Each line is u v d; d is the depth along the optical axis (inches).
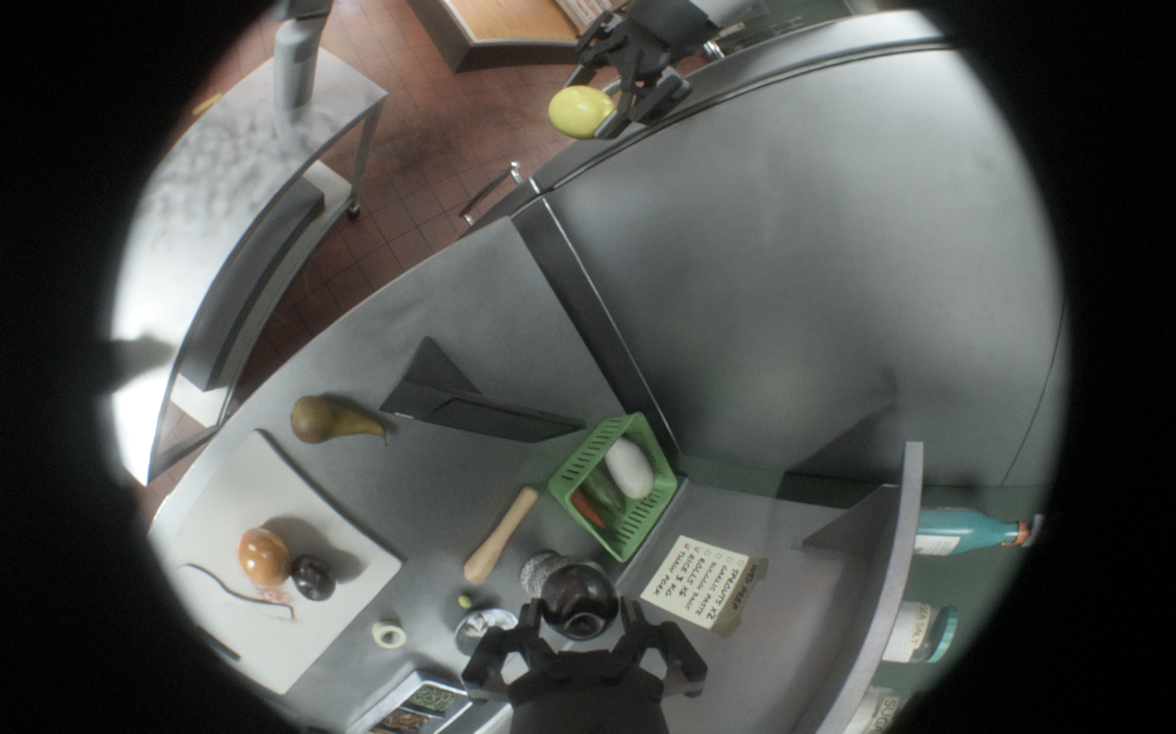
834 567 15.33
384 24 34.39
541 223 23.53
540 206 22.42
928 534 8.61
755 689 11.07
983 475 10.44
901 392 13.63
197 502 6.87
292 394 12.11
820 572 15.69
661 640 6.36
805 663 10.90
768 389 20.48
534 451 21.93
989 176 4.71
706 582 19.87
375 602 13.44
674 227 17.49
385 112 40.24
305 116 14.18
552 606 7.56
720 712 10.63
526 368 21.71
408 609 14.75
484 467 19.42
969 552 8.52
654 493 27.80
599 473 23.46
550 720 2.94
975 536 6.40
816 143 9.95
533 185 21.56
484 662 5.01
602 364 30.68
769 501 22.95
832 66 7.09
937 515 8.70
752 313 17.87
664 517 26.66
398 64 39.47
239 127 10.21
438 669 14.93
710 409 25.46
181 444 12.52
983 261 6.90
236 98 8.88
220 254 11.62
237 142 10.54
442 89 46.78
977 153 4.64
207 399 20.16
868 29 4.70
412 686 12.28
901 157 7.65
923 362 11.80
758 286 16.56
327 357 13.51
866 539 13.60
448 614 16.47
